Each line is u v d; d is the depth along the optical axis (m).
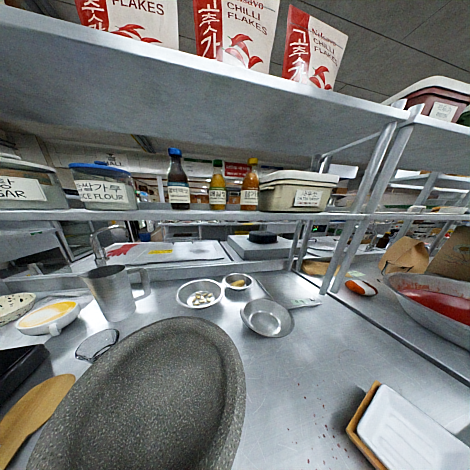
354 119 0.319
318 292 0.553
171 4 0.253
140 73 0.218
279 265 0.746
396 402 0.220
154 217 0.281
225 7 0.260
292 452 0.190
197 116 0.319
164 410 0.206
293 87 0.246
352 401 0.242
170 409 0.207
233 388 0.175
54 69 0.214
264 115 0.311
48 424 0.144
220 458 0.125
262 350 0.326
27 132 1.955
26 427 0.203
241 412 0.155
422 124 0.333
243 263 0.687
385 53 0.888
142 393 0.221
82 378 0.181
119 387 0.208
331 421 0.219
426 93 0.356
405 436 0.195
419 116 0.322
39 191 0.290
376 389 0.237
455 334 0.328
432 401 0.244
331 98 0.267
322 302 0.499
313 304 0.468
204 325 0.267
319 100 0.265
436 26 0.753
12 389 0.238
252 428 0.210
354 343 0.348
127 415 0.195
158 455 0.166
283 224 2.886
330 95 0.264
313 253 1.054
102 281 0.338
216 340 0.242
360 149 0.475
